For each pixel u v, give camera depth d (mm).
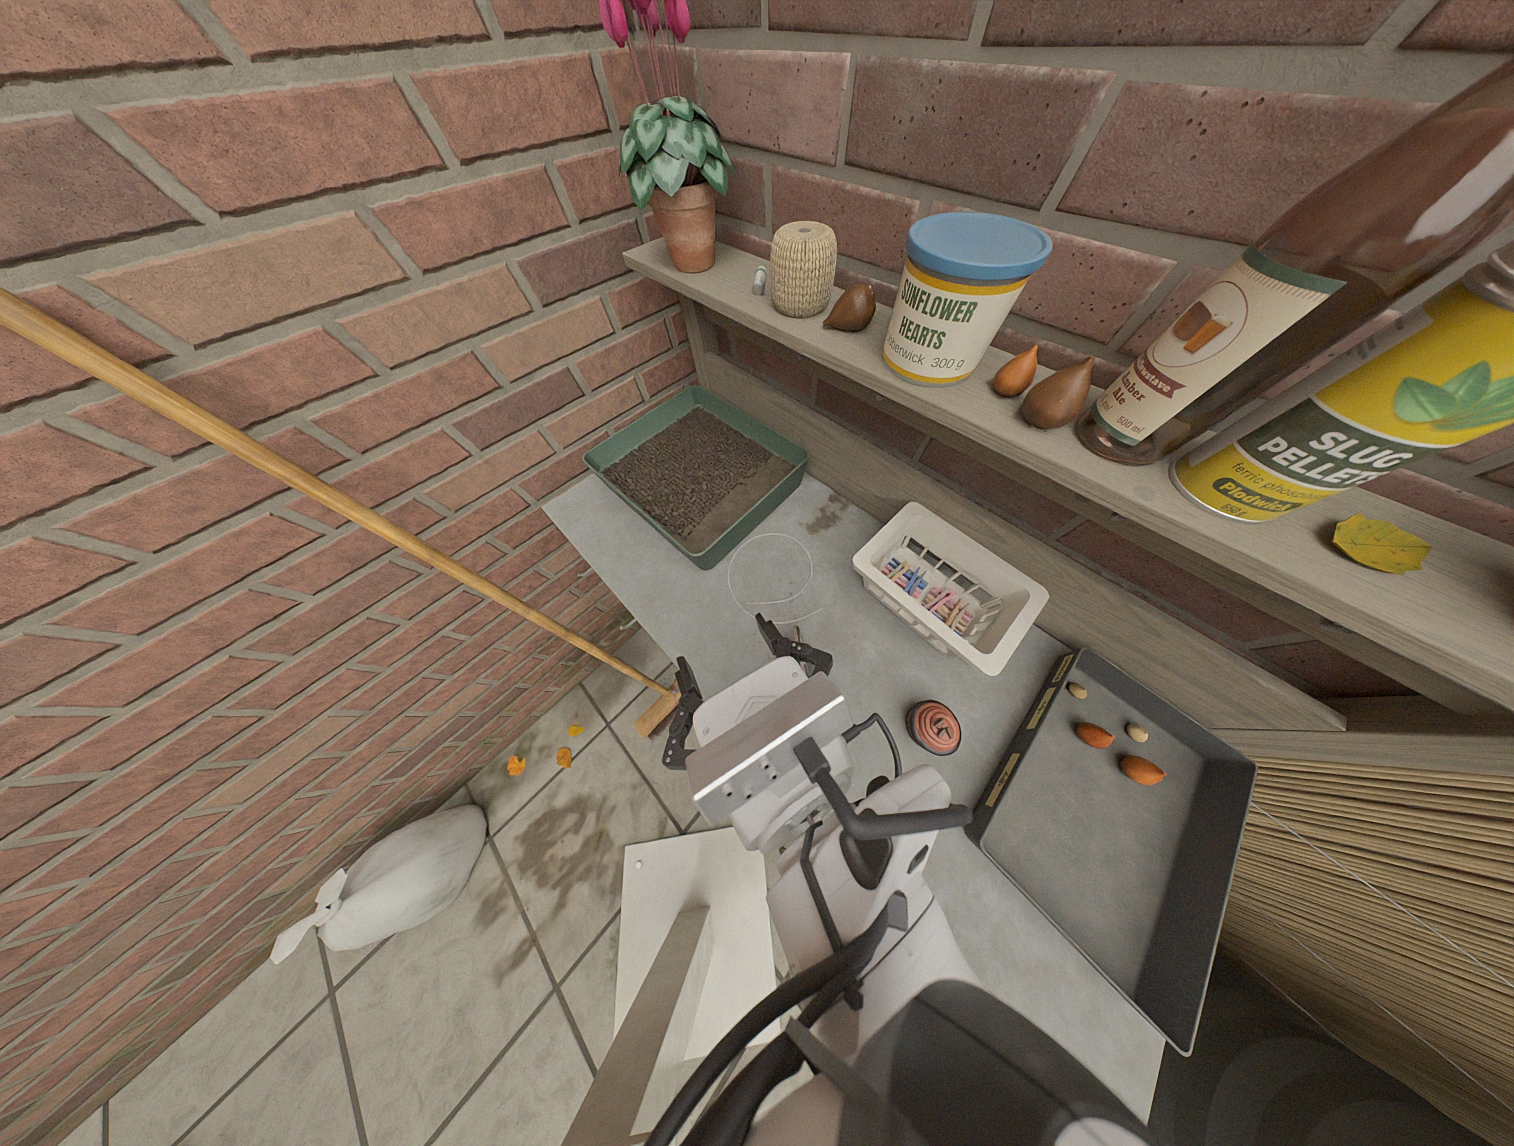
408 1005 880
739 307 401
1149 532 338
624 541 604
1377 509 234
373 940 824
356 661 618
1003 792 371
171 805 541
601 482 678
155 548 379
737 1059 825
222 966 824
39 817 440
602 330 586
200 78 262
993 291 241
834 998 135
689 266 443
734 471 634
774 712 174
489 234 422
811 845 175
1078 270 277
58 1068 670
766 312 394
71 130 243
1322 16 166
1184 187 221
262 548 442
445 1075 822
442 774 1003
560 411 617
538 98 386
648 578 565
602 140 445
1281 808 458
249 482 400
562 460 678
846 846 161
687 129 336
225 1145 778
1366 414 170
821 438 577
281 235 324
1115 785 406
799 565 572
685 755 252
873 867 152
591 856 1022
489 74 354
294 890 847
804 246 325
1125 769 402
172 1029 828
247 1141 780
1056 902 356
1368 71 168
